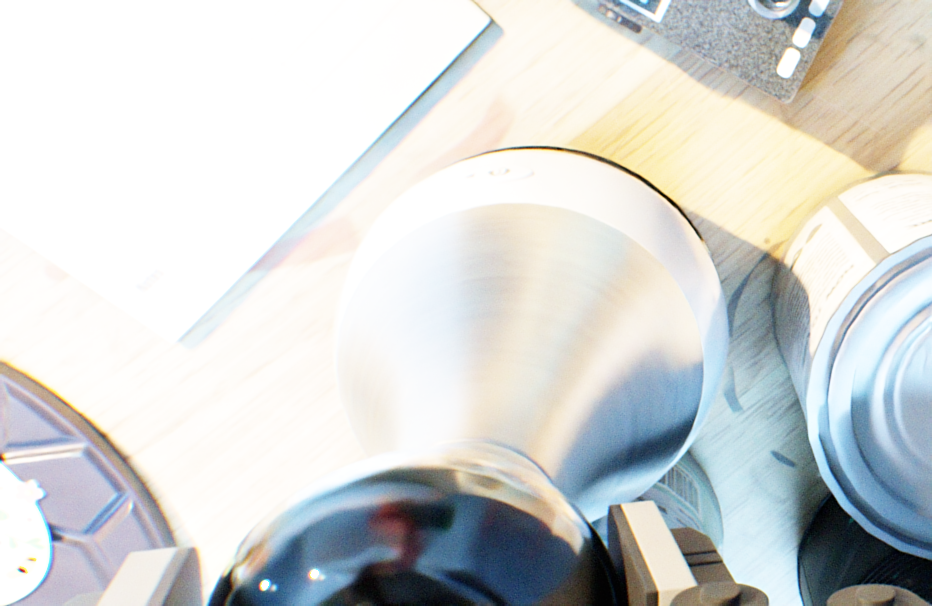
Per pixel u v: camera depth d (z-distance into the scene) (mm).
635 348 260
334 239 396
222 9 368
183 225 382
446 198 281
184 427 403
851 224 371
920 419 333
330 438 414
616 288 265
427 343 236
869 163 425
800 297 371
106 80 367
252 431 408
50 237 376
